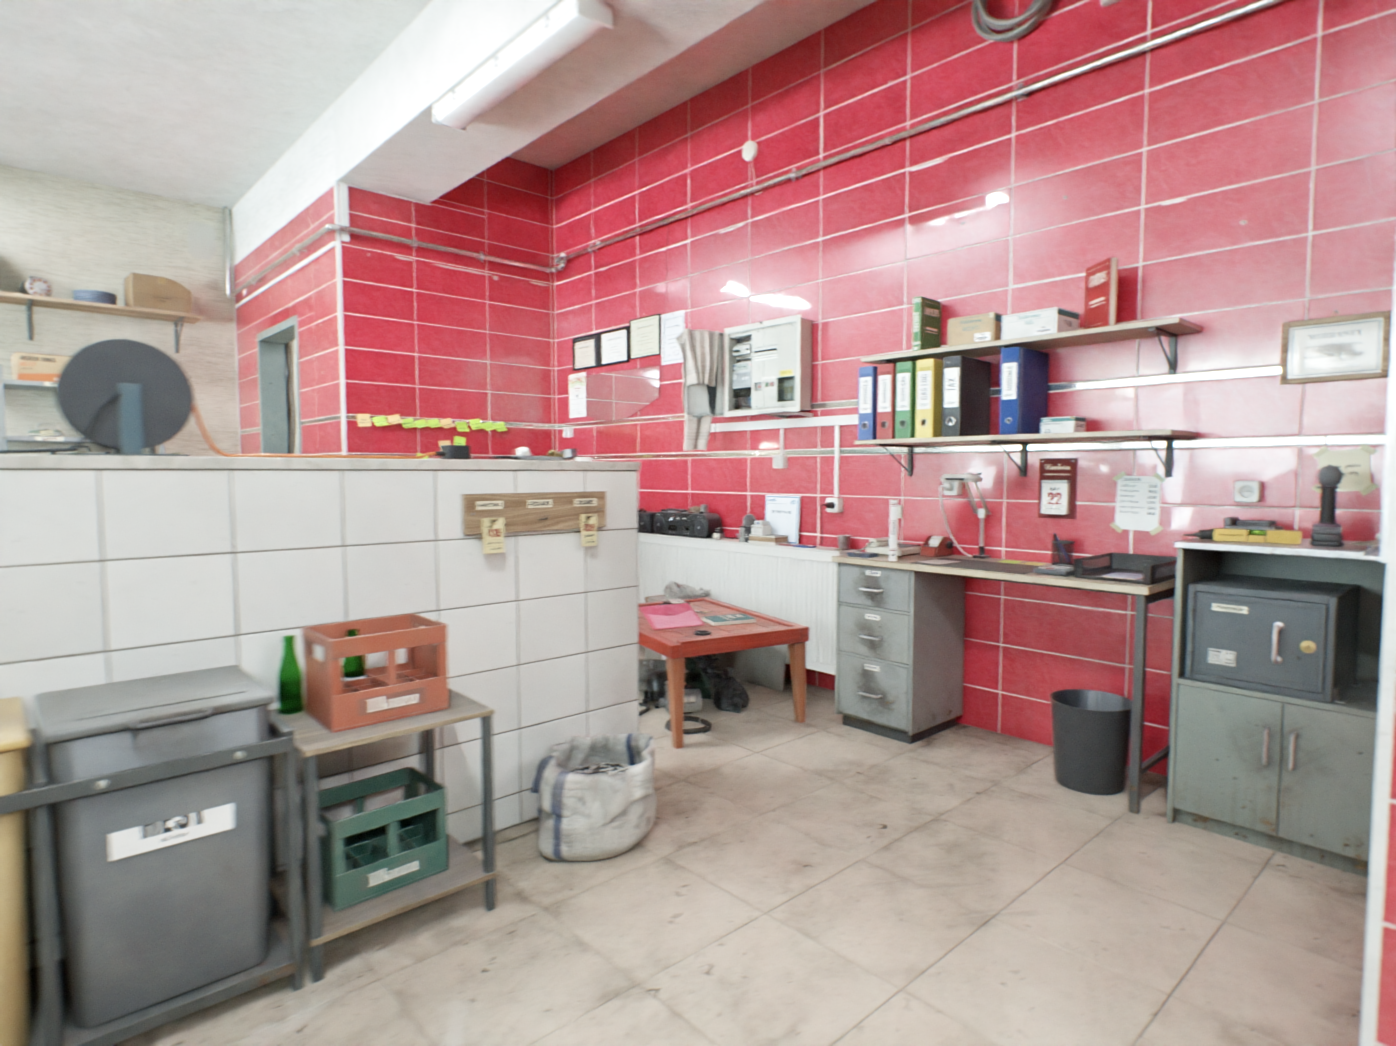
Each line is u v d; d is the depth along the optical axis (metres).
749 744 3.216
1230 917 1.967
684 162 4.651
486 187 5.345
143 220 6.156
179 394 1.857
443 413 5.214
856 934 1.894
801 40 3.969
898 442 3.316
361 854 1.979
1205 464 2.743
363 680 1.958
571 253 5.563
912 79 3.518
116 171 5.721
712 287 4.523
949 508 3.477
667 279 4.812
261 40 3.983
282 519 1.982
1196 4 2.702
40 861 1.385
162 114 4.809
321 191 4.873
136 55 4.127
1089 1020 1.597
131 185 6.001
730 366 4.317
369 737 1.763
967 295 3.371
